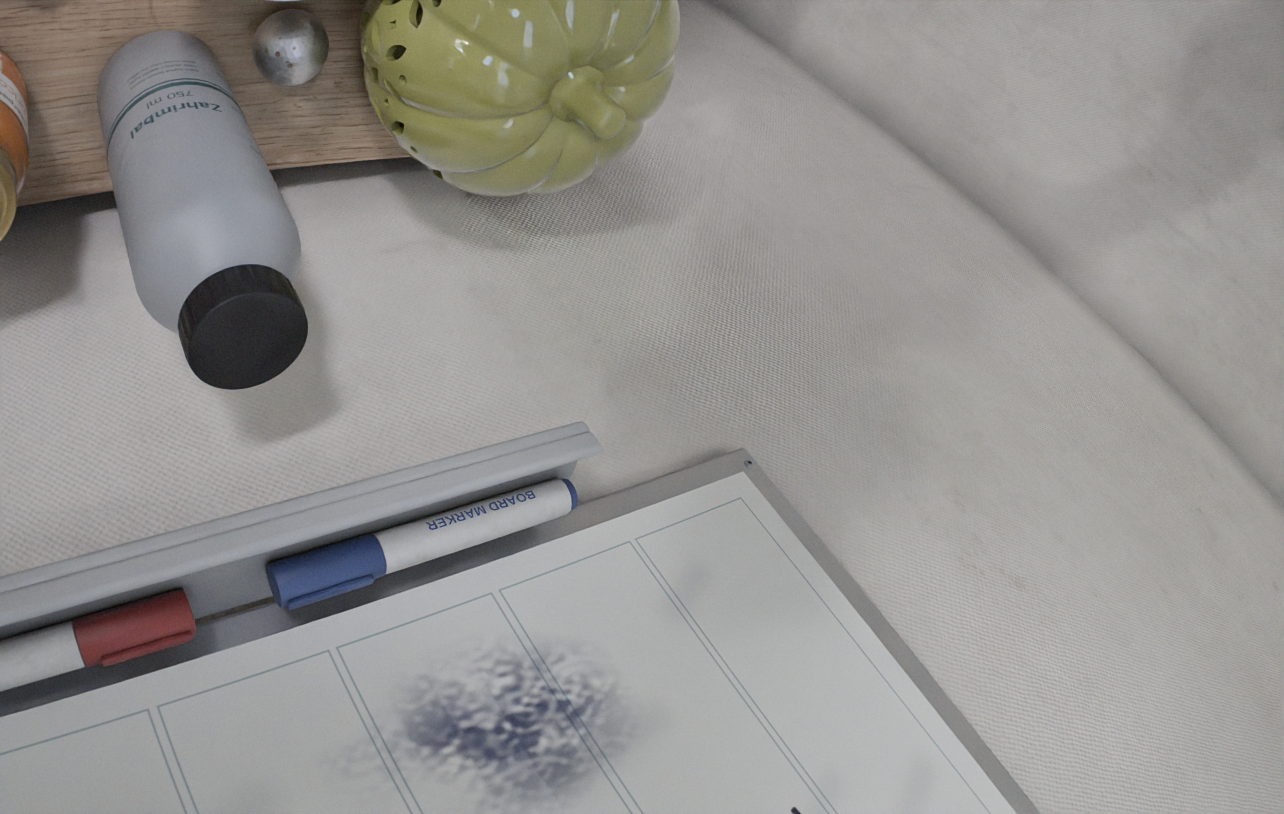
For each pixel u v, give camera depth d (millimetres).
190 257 279
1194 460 659
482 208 552
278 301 282
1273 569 582
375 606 312
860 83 981
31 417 322
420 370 428
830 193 760
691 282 569
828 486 467
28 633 223
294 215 484
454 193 555
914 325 634
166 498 323
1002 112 841
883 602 417
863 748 335
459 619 321
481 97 377
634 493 400
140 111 319
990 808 329
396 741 277
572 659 325
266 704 268
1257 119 618
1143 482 596
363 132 495
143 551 239
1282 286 637
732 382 505
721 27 1053
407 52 370
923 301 669
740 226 650
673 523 394
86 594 221
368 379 411
